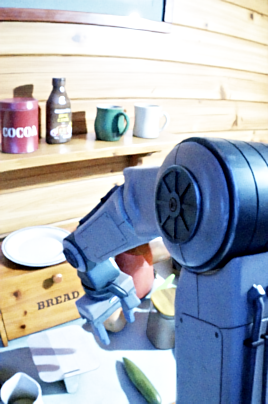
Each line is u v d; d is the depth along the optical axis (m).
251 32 1.202
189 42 1.072
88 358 0.726
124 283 0.632
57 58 0.871
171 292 0.877
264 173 0.211
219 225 0.204
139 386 0.720
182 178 0.228
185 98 1.169
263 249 0.225
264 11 1.193
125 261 0.988
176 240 0.236
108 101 1.011
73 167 1.042
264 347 0.217
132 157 1.129
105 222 0.417
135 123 0.992
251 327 0.215
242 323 0.211
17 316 0.833
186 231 0.224
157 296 0.860
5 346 0.828
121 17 0.888
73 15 0.817
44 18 0.782
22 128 0.763
